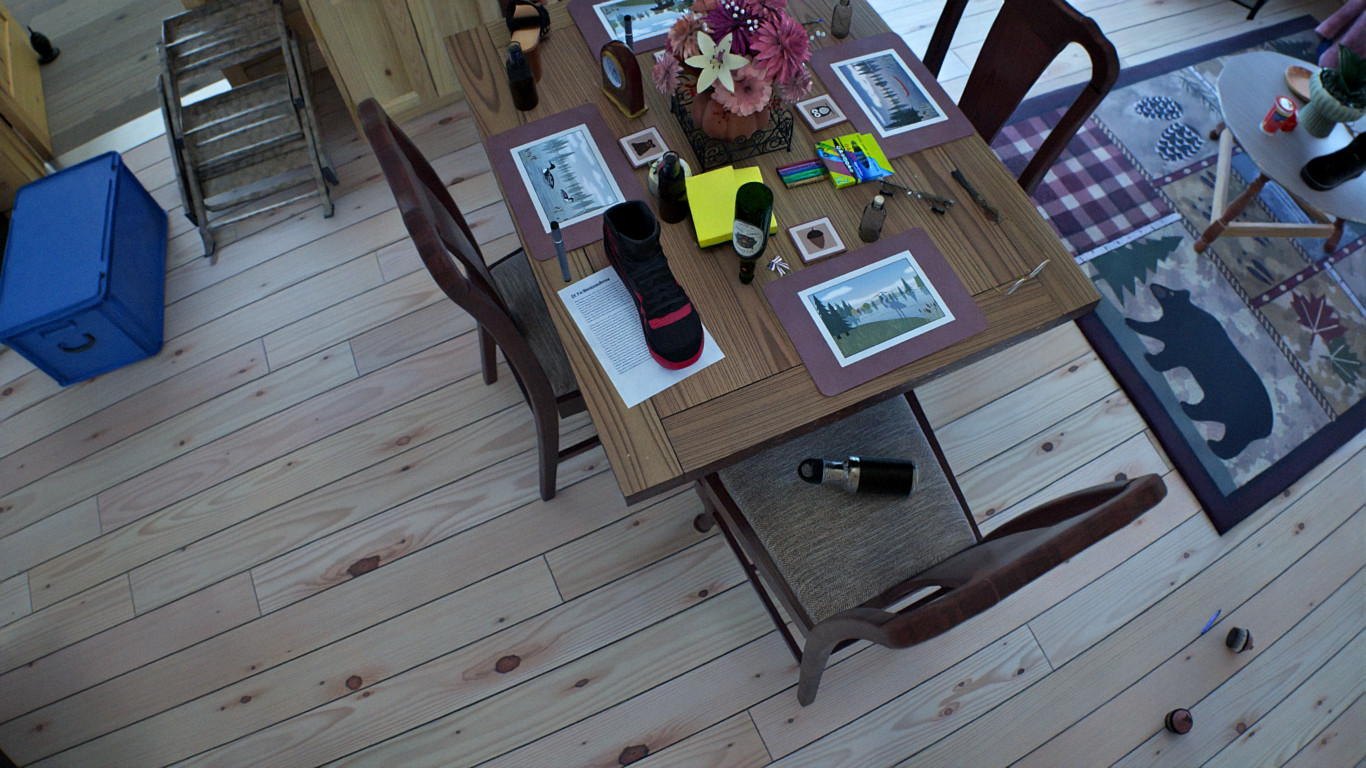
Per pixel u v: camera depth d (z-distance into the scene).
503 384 2.101
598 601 1.851
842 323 1.294
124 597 1.831
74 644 1.770
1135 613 1.814
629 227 1.345
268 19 2.278
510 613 1.837
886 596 1.368
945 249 1.366
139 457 2.006
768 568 1.439
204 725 1.699
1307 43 2.783
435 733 1.712
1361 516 1.902
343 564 1.885
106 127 2.585
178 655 1.771
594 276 1.342
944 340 1.280
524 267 1.702
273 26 2.281
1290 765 1.625
